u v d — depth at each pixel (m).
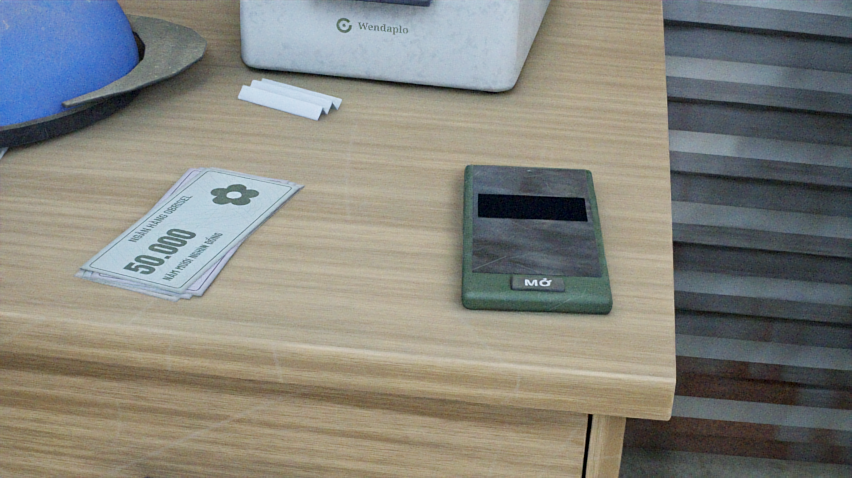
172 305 0.738
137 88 0.934
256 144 0.918
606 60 1.069
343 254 0.791
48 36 0.903
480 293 0.736
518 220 0.807
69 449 0.815
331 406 0.772
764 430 1.637
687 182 1.530
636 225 0.830
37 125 0.901
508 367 0.697
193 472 0.808
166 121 0.948
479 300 0.736
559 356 0.704
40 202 0.839
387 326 0.725
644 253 0.800
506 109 0.979
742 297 1.559
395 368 0.706
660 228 0.828
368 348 0.707
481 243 0.781
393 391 0.713
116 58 0.953
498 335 0.720
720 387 1.644
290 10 0.993
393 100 0.988
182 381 0.779
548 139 0.936
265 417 0.782
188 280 0.756
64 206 0.835
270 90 0.985
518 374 0.698
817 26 1.403
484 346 0.711
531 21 1.046
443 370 0.703
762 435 1.640
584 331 0.725
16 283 0.753
